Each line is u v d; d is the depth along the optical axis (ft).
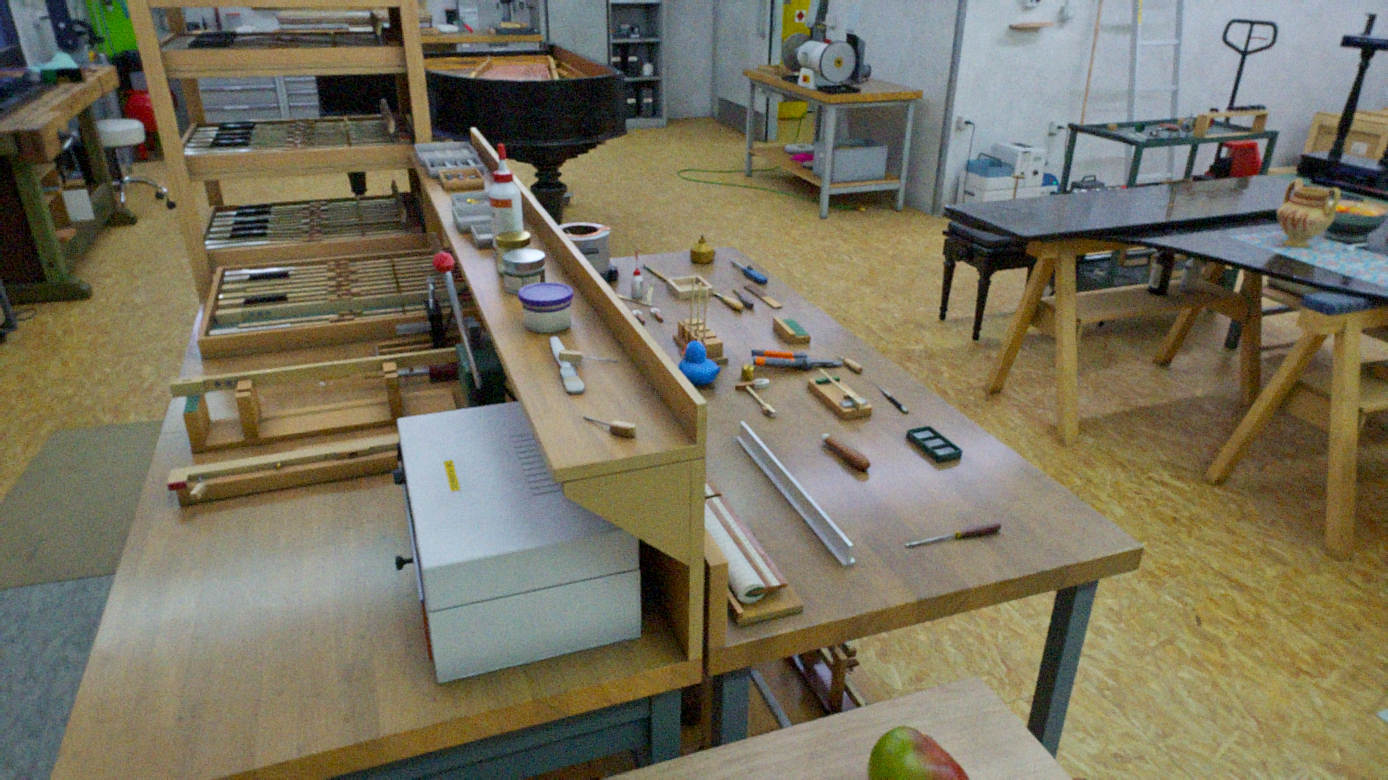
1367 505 10.104
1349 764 6.915
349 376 5.553
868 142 21.178
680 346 6.703
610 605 3.732
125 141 19.512
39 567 8.874
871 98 19.487
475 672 3.639
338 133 8.565
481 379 4.706
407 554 4.364
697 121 31.371
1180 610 8.469
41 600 8.450
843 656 6.257
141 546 4.407
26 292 15.047
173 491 4.844
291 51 7.420
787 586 4.163
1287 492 10.323
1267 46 19.188
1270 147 14.153
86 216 16.440
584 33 28.221
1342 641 8.127
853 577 4.291
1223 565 9.093
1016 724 3.977
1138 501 10.118
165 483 4.914
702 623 3.676
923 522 4.707
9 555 9.042
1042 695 5.048
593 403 3.606
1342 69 22.936
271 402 5.778
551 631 3.684
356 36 8.741
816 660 6.880
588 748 3.896
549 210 15.873
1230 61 21.673
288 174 7.761
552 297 4.213
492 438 4.243
